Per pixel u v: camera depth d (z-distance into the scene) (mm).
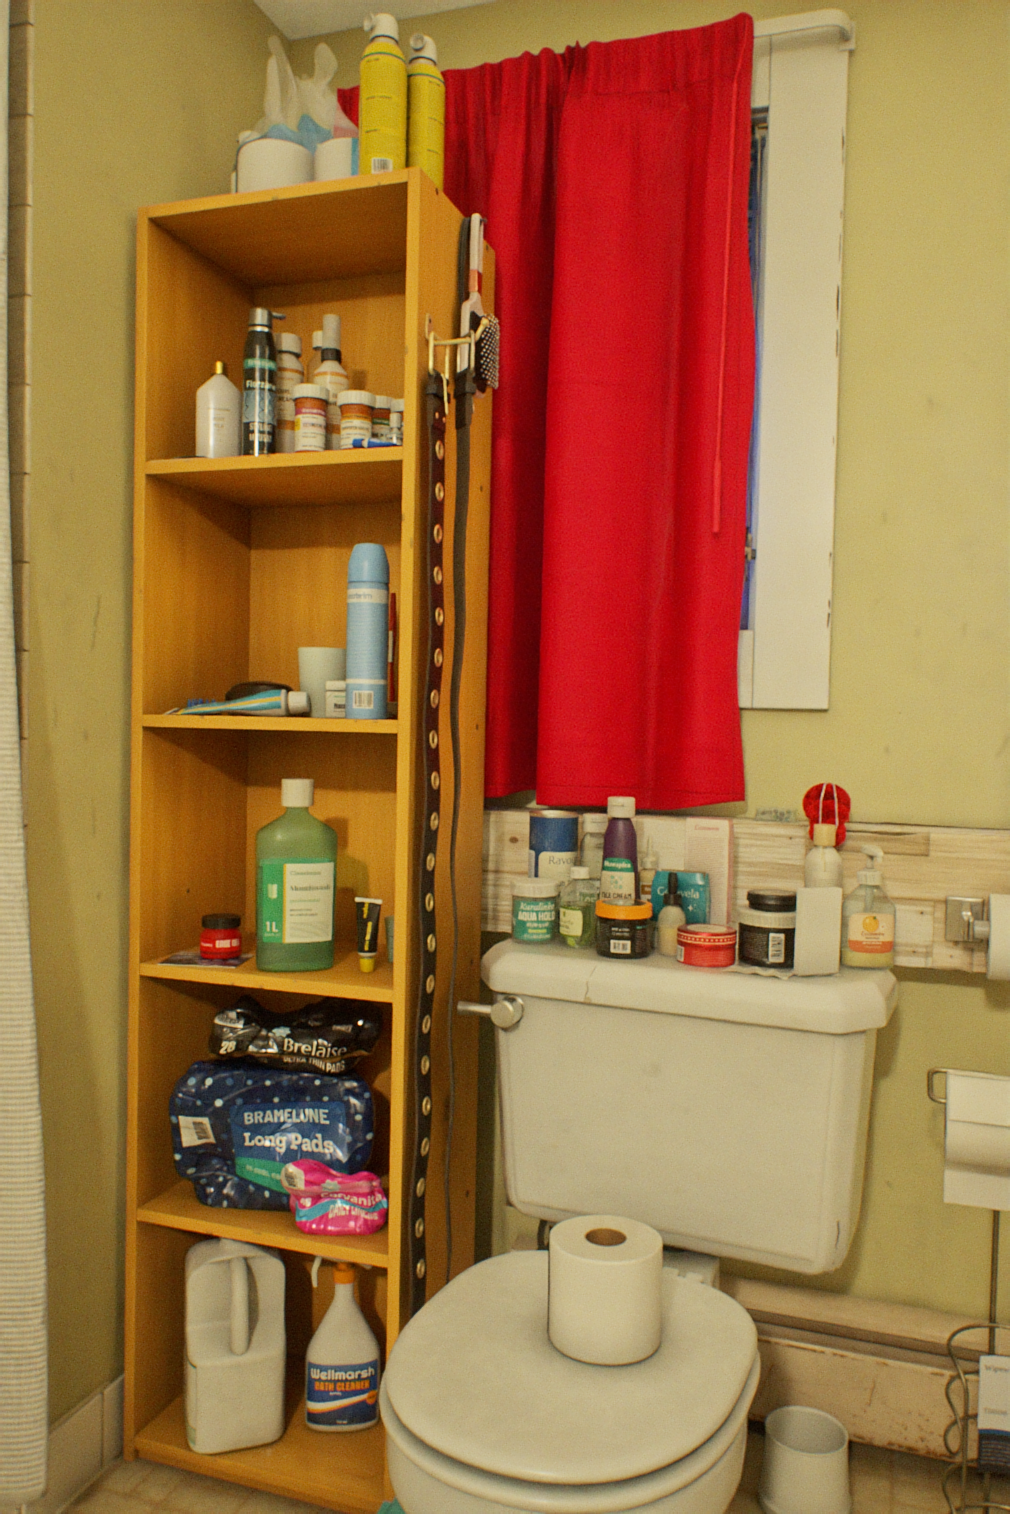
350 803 1801
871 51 1678
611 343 1708
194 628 1711
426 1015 1508
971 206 1640
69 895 1527
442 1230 1630
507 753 1770
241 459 1541
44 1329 1396
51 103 1450
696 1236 1448
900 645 1684
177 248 1644
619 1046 1469
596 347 1707
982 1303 1670
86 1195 1577
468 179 1815
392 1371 1133
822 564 1698
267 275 1776
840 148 1676
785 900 1470
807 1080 1376
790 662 1716
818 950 1417
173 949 1687
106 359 1563
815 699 1706
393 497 1721
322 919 1587
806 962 1411
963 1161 1309
